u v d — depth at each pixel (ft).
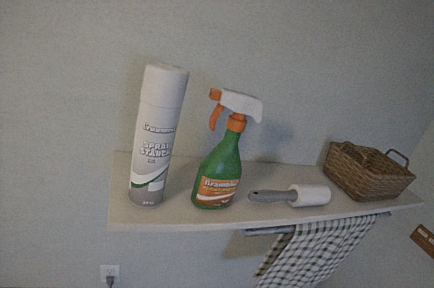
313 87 2.077
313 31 1.795
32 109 1.433
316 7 1.693
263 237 3.022
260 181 1.975
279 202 1.771
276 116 2.112
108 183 1.923
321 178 2.348
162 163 1.236
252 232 1.724
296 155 2.438
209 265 2.989
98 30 1.344
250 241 2.975
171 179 1.666
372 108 2.477
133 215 1.262
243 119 1.292
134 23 1.396
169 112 1.103
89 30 1.326
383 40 2.050
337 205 1.948
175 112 1.129
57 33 1.267
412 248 3.129
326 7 1.715
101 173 1.857
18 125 1.446
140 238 2.360
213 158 1.355
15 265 2.040
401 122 2.812
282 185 2.012
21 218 1.806
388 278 3.393
